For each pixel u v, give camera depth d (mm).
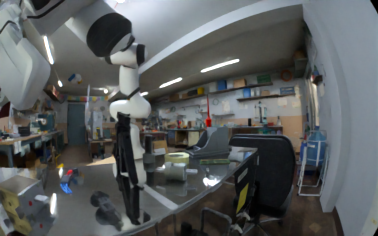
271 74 3050
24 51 55
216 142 338
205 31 1645
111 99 6091
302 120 2409
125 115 185
